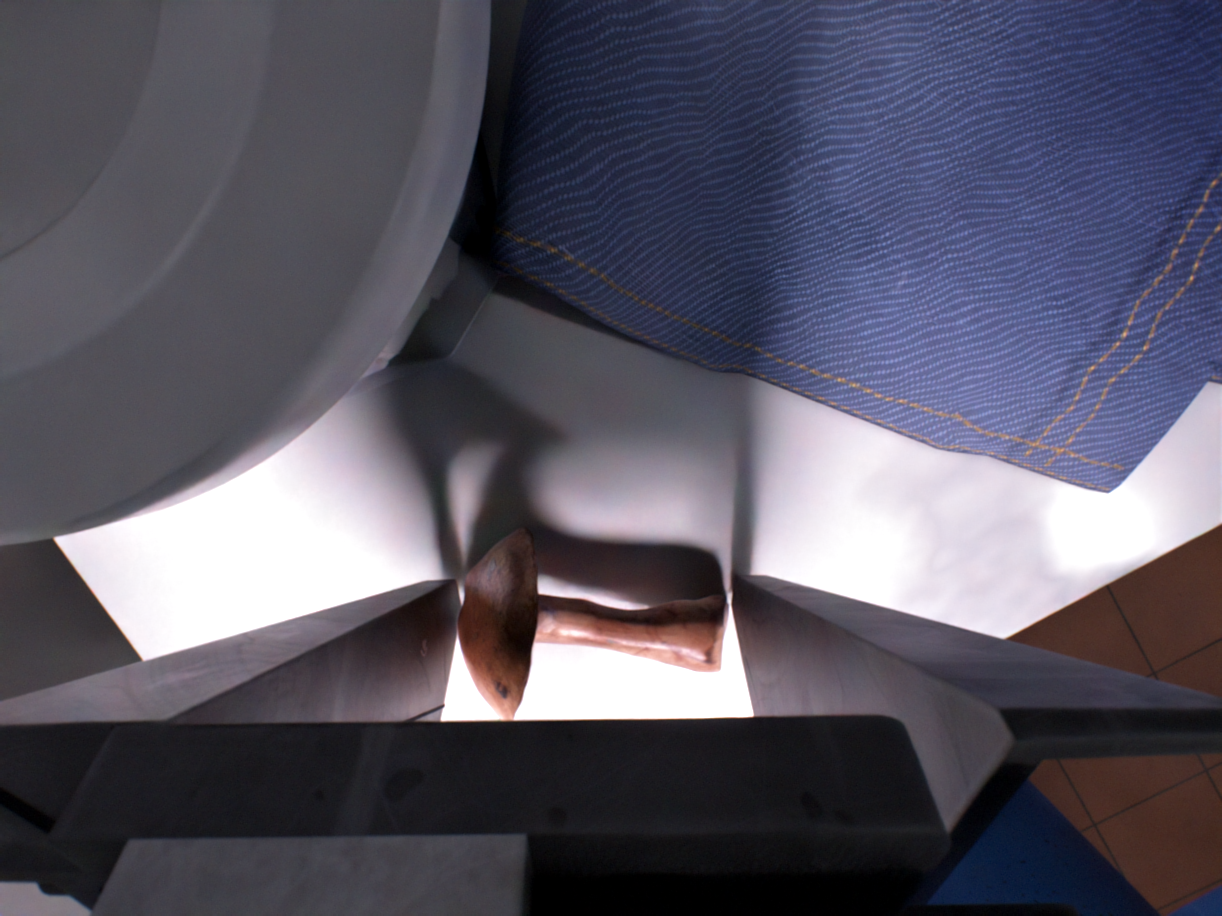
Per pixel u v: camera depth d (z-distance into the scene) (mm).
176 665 66
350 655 83
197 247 52
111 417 54
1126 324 131
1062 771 1117
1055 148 126
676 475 147
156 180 51
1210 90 124
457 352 145
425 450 148
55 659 179
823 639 86
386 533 151
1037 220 128
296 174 51
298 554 153
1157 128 125
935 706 57
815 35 116
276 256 52
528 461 148
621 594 152
